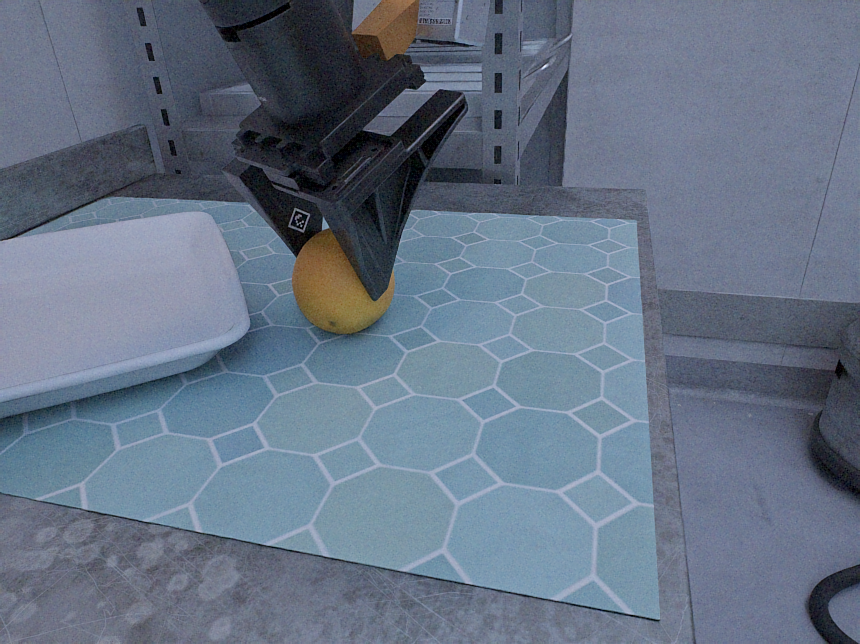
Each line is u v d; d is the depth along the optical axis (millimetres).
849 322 1619
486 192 656
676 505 264
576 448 297
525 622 219
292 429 319
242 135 339
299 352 385
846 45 1345
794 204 1524
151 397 349
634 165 1577
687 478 1529
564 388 340
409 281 469
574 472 283
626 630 215
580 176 1624
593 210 593
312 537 256
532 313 417
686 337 1762
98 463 302
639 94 1496
